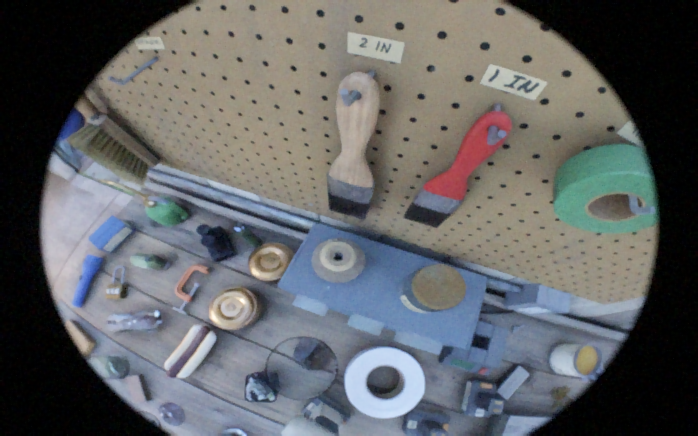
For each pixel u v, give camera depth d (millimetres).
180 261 647
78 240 1548
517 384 519
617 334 541
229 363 543
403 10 130
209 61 212
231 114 279
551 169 200
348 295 418
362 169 246
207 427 473
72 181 1772
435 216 281
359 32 152
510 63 137
